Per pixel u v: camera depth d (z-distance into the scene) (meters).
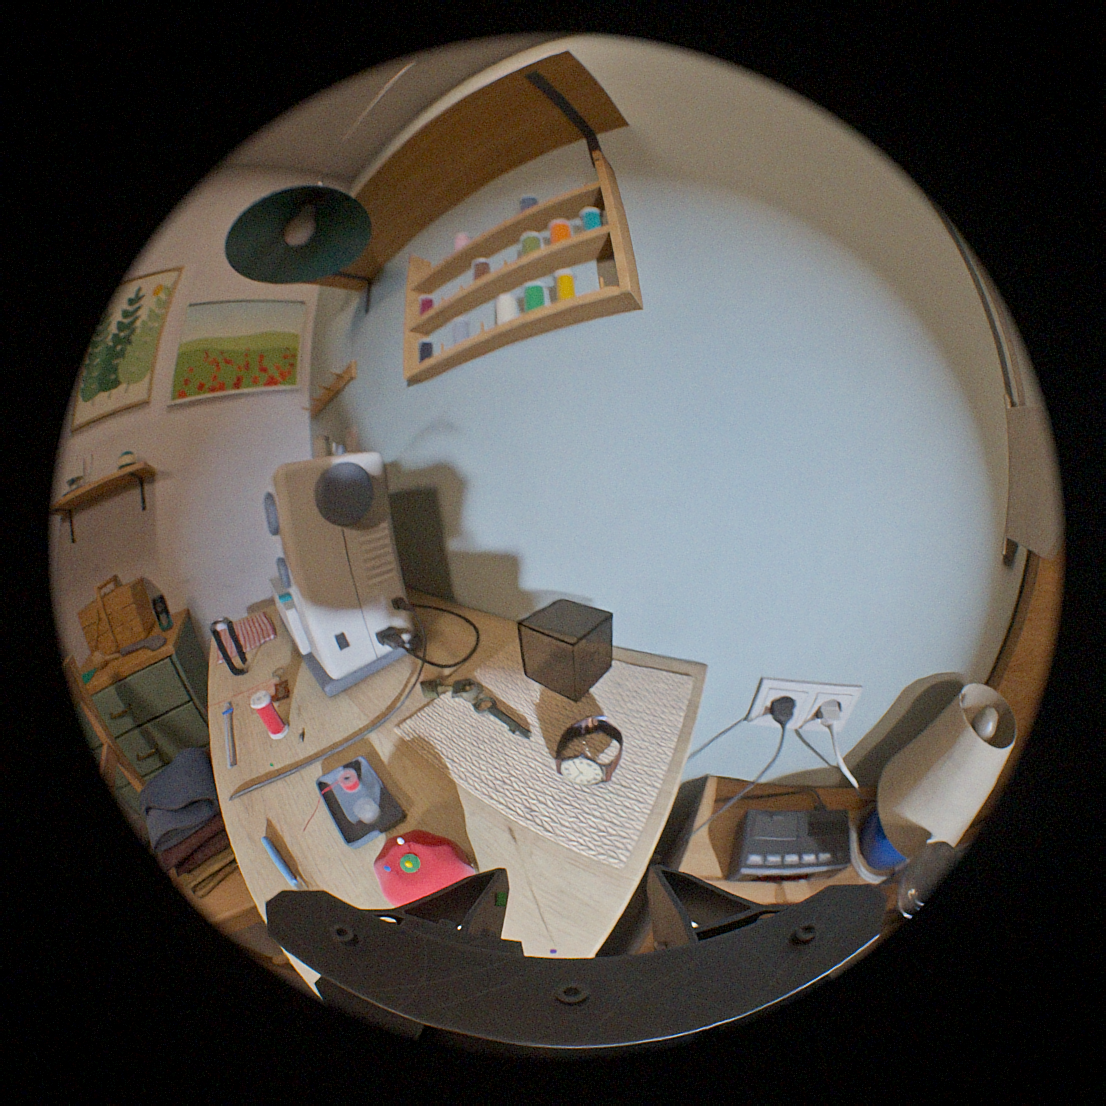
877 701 0.210
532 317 0.290
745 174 0.121
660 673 0.328
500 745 0.242
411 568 0.637
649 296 0.259
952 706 0.091
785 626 0.277
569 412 0.353
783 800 0.270
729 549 0.296
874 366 0.153
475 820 0.166
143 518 0.317
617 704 0.288
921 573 0.166
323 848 0.105
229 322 0.441
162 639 0.278
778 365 0.216
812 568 0.249
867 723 0.218
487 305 0.366
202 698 0.366
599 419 0.336
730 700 0.331
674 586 0.341
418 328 0.404
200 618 0.541
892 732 0.190
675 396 0.284
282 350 0.694
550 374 0.351
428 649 0.408
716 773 0.364
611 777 0.202
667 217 0.206
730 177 0.135
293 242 0.187
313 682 0.307
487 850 0.141
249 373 0.605
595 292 0.247
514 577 0.471
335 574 0.292
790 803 0.259
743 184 0.133
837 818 0.166
